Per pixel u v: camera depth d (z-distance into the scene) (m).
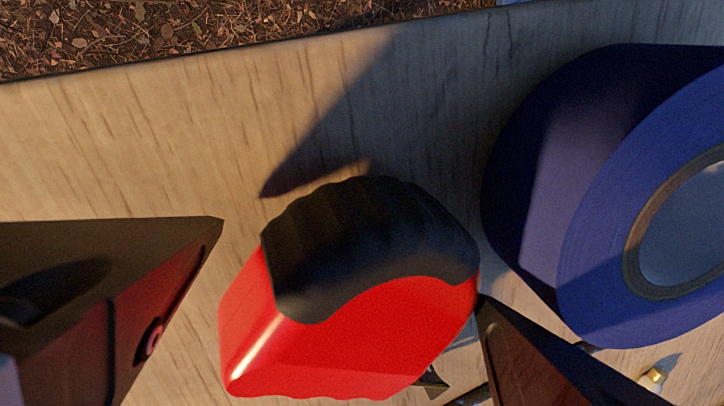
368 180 0.087
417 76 0.100
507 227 0.109
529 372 0.078
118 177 0.094
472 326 0.150
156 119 0.090
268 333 0.074
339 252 0.071
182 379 0.127
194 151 0.095
